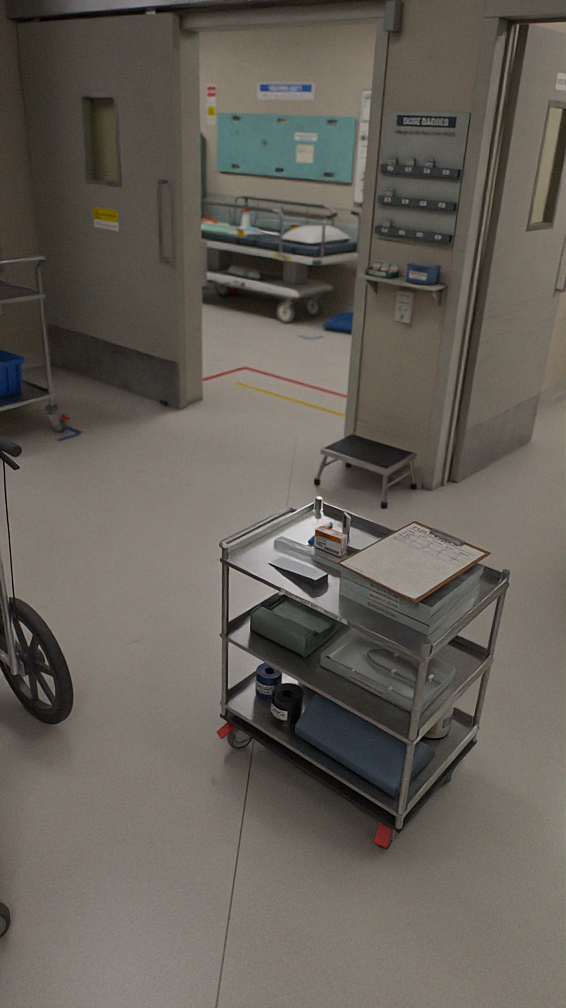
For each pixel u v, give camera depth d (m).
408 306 3.653
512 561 3.316
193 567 3.163
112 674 2.532
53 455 4.150
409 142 3.404
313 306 7.405
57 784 2.105
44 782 2.109
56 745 2.235
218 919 1.767
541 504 3.846
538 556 3.365
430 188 3.411
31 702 2.320
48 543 3.292
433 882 1.877
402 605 1.726
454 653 2.042
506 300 3.762
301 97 7.065
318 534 2.021
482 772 2.209
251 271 7.353
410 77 3.316
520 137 3.343
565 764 2.250
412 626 1.724
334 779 2.006
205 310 7.533
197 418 4.764
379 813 1.912
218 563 3.200
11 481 3.834
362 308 3.845
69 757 2.195
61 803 2.047
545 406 5.261
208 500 3.732
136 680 2.509
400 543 1.867
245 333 6.765
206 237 7.333
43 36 4.584
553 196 3.813
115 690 2.461
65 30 4.449
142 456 4.188
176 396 4.874
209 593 2.993
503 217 3.464
